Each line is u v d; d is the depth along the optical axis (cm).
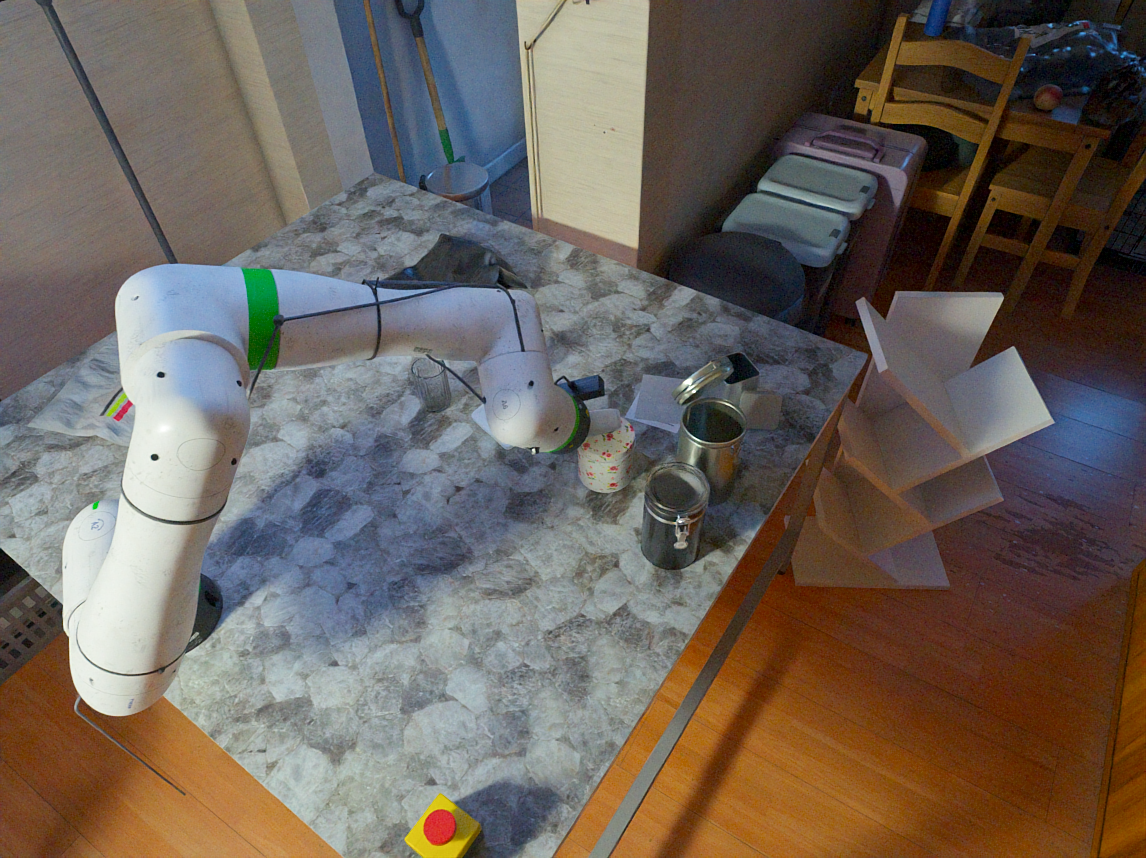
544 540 128.9
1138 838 151.6
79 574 97.6
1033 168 279.5
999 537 224.2
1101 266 311.8
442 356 103.1
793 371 155.0
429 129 320.8
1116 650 199.3
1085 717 187.7
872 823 173.1
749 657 201.3
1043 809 173.8
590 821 175.3
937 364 181.6
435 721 108.4
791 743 185.8
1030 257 275.4
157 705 197.2
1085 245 303.5
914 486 195.9
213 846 174.0
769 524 230.0
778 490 134.5
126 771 186.0
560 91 175.4
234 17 218.1
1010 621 205.9
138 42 206.9
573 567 125.1
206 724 109.1
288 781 103.4
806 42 263.8
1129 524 225.8
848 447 175.3
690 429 132.4
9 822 178.6
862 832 171.9
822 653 201.4
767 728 188.5
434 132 324.2
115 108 208.3
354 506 135.0
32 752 189.8
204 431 71.3
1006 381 172.8
